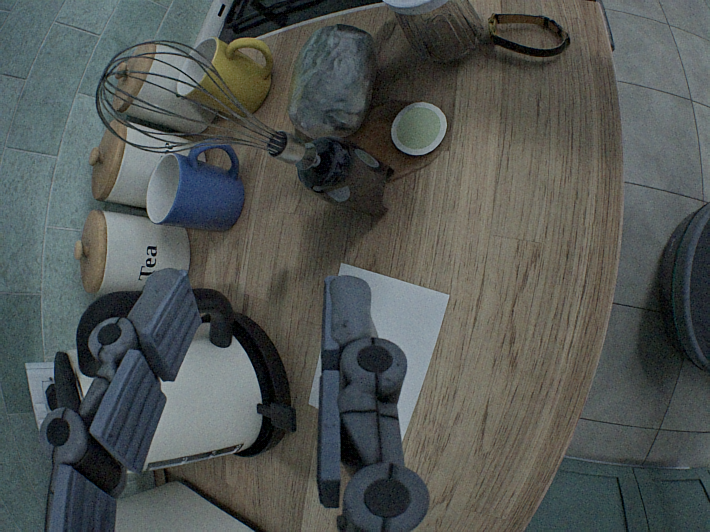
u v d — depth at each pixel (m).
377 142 0.309
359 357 0.074
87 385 0.196
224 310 0.298
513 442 0.229
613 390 0.837
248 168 0.398
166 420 0.236
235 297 0.395
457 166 0.271
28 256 0.323
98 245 0.329
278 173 0.371
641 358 0.796
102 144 0.363
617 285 0.869
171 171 0.367
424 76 0.288
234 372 0.309
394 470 0.052
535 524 0.497
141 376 0.070
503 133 0.251
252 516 0.375
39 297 0.344
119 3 0.335
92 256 0.340
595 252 0.211
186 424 0.251
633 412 0.780
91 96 0.363
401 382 0.072
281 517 0.347
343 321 0.084
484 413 0.245
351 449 0.061
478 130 0.262
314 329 0.333
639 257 0.830
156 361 0.083
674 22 0.632
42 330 0.350
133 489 0.481
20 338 0.311
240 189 0.389
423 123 0.281
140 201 0.391
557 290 0.225
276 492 0.352
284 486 0.346
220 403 0.283
